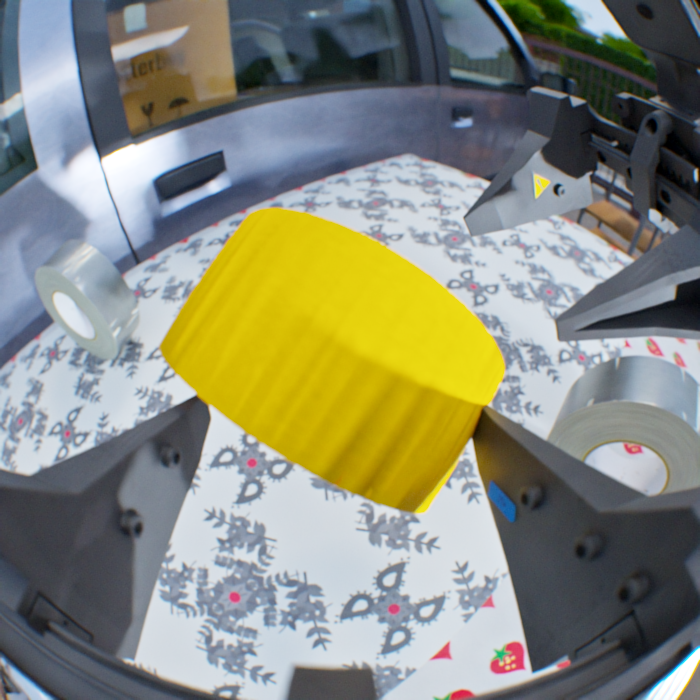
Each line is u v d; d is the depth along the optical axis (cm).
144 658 14.2
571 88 100.5
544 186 11.8
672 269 5.7
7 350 39.6
